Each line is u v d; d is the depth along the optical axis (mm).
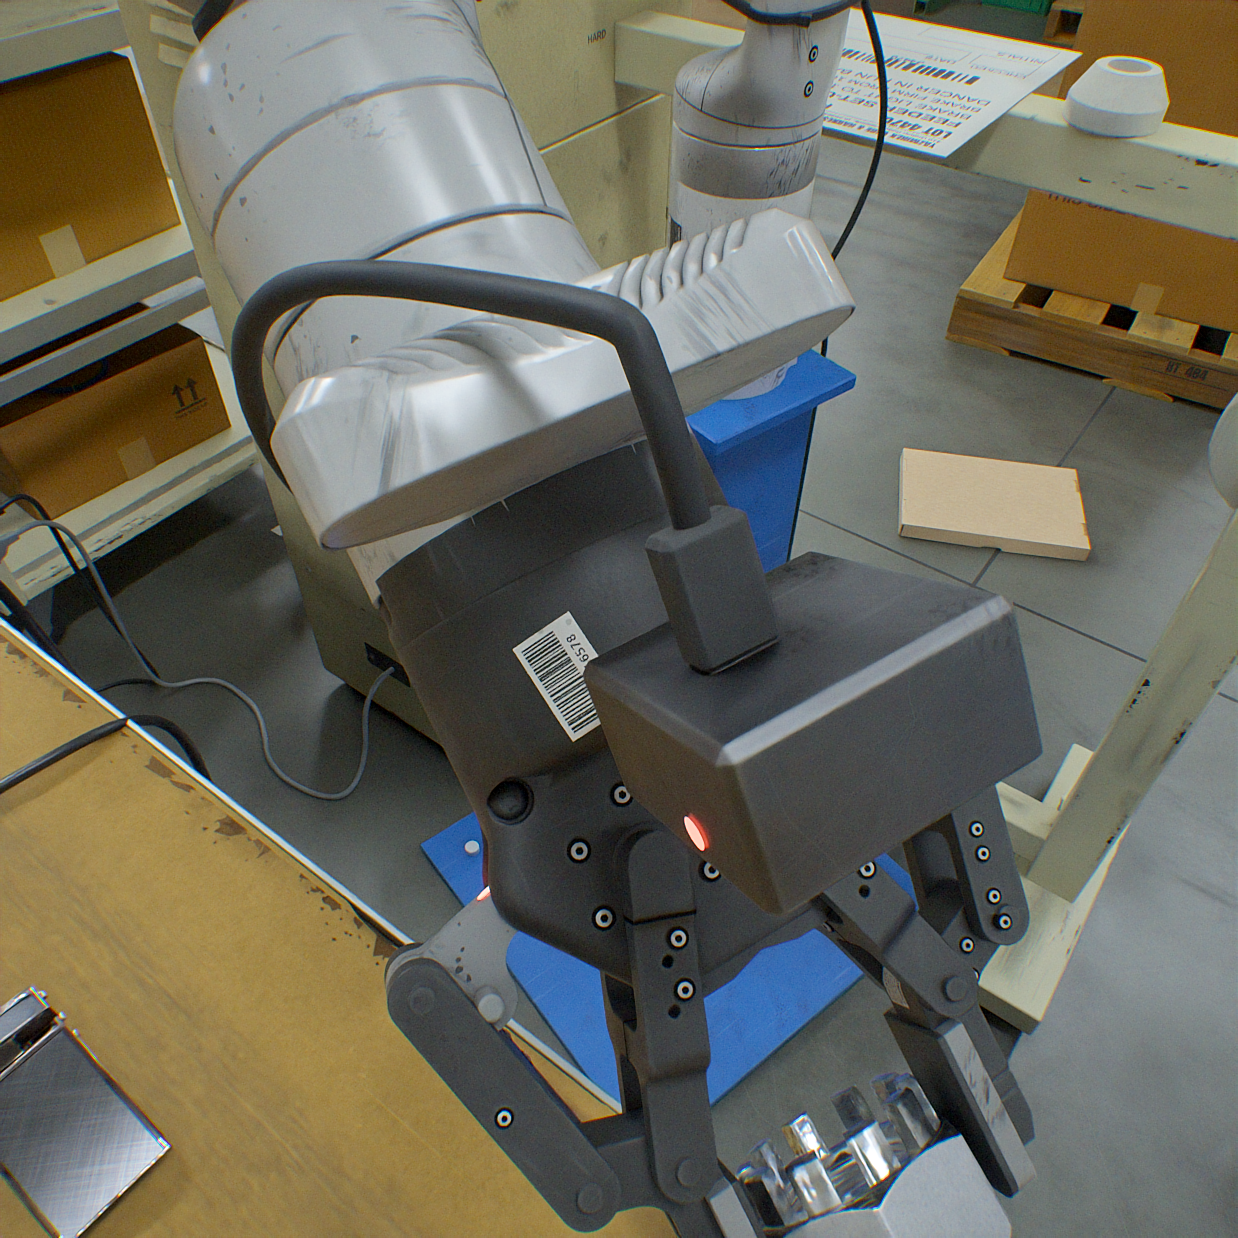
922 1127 201
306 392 129
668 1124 185
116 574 1659
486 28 766
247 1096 359
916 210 2677
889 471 1869
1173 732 946
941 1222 190
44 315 1296
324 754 1403
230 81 177
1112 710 1468
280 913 410
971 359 2149
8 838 434
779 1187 201
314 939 402
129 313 1685
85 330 1851
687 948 186
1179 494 1826
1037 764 1398
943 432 1959
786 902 110
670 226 647
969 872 208
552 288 116
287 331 187
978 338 2169
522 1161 178
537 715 172
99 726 470
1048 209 2019
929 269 2439
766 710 109
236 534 1732
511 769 178
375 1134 351
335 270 140
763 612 122
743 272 144
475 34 204
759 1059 1099
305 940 401
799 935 199
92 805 446
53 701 488
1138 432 1963
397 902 1244
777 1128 1062
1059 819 1104
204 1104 357
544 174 196
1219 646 865
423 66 180
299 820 1327
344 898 416
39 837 434
